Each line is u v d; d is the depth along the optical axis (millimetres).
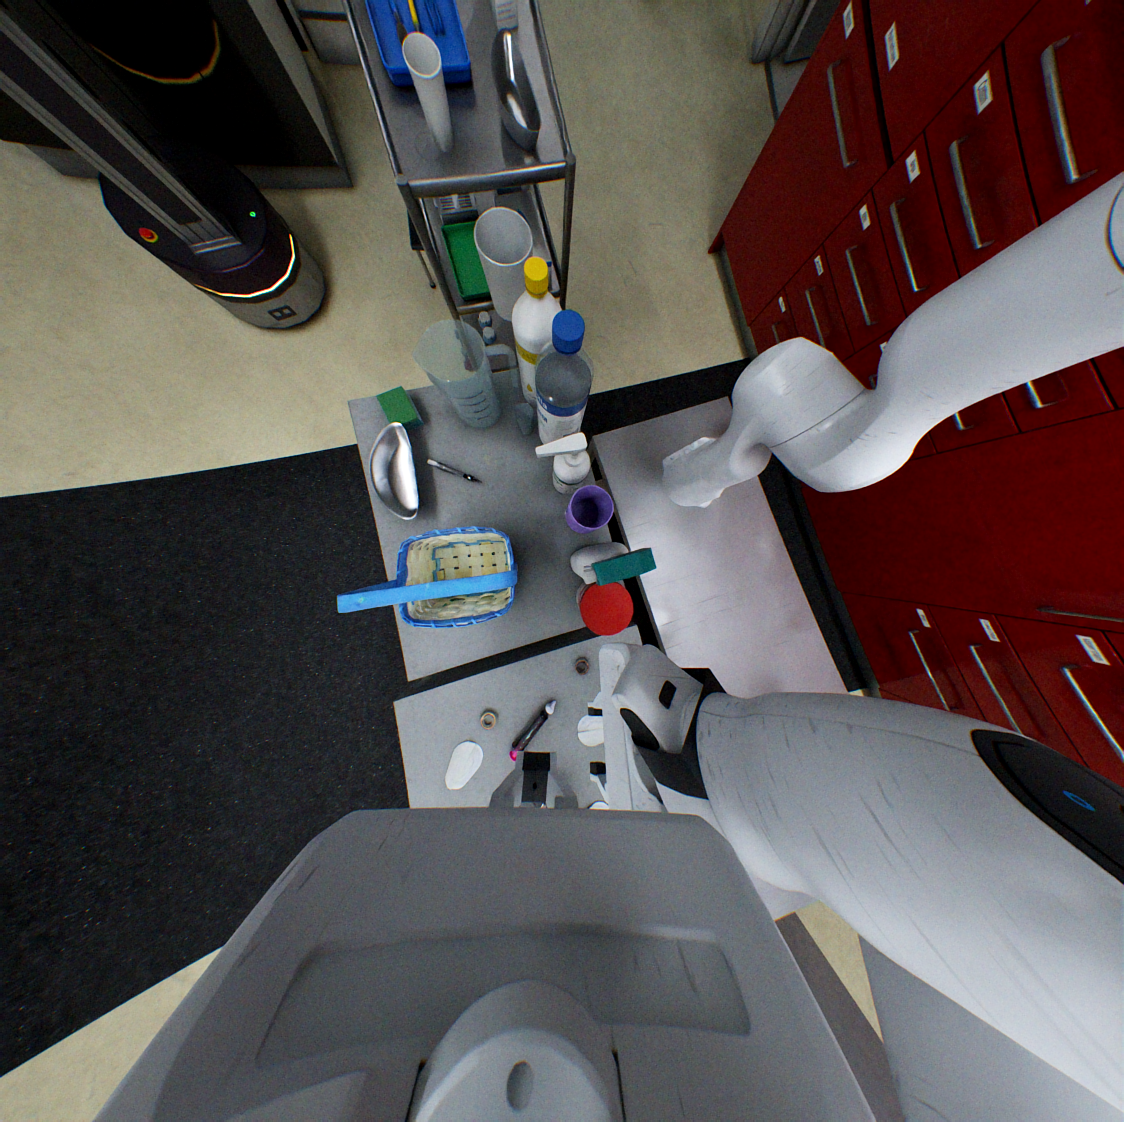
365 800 1225
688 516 710
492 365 1143
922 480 997
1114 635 809
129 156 967
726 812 151
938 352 242
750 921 102
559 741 475
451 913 96
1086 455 767
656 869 112
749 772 145
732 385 1542
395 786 1237
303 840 1201
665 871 112
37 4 1097
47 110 897
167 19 1110
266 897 99
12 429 1287
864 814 111
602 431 1464
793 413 355
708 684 204
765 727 147
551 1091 70
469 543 492
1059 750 945
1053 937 88
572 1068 70
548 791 159
